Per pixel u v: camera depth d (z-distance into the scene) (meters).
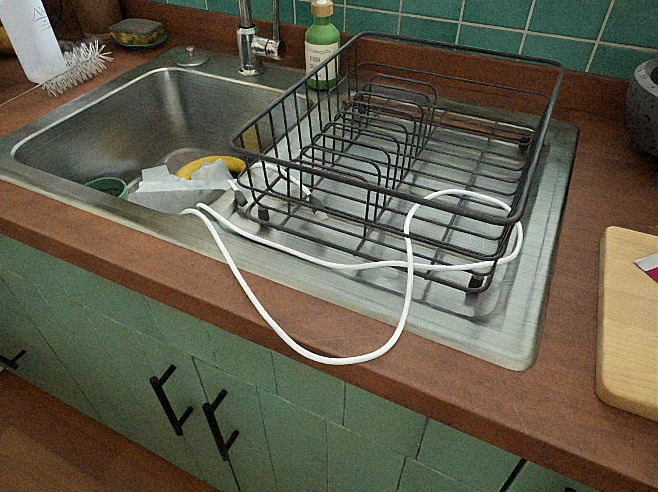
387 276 0.510
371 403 0.506
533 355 0.427
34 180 0.634
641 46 0.692
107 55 0.962
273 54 0.832
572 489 0.435
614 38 0.700
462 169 0.615
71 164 0.795
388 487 0.629
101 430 1.310
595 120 0.751
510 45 0.768
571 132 0.717
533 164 0.450
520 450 0.395
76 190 0.618
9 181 0.636
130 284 0.536
